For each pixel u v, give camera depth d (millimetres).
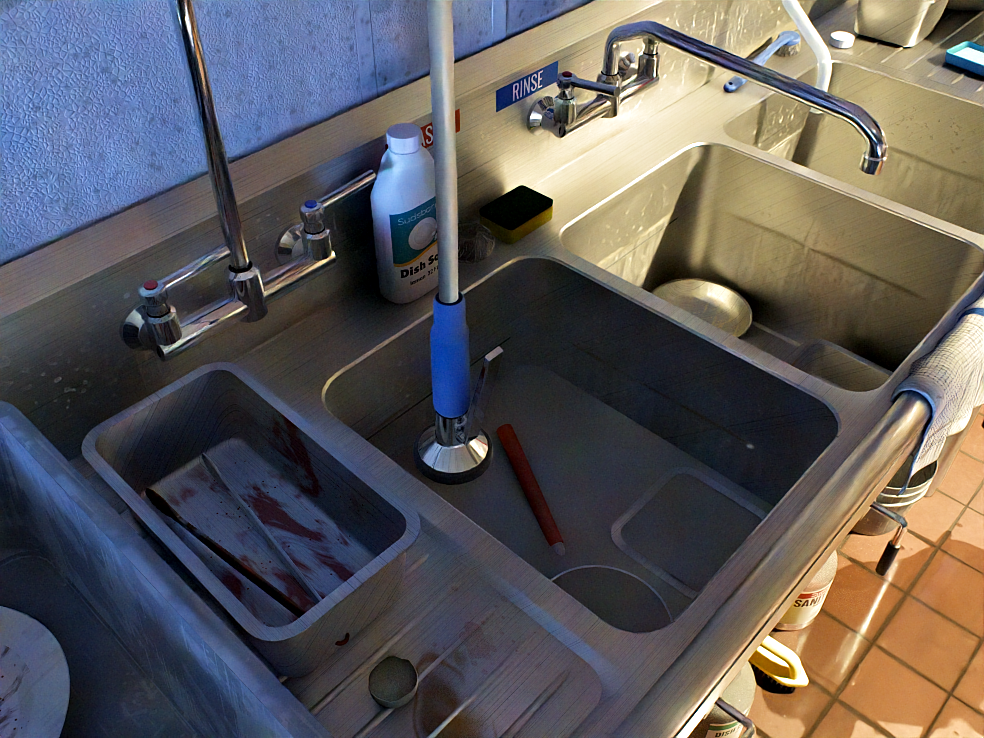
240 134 997
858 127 1086
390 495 821
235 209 916
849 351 1464
